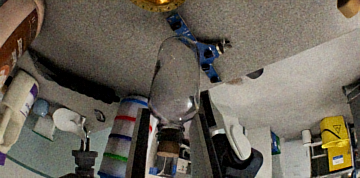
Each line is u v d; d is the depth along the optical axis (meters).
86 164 0.590
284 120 2.205
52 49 0.242
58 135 0.874
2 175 0.497
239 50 0.193
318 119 2.016
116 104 0.398
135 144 0.086
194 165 0.102
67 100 0.449
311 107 1.783
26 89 0.328
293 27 0.145
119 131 0.277
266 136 2.376
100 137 1.081
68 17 0.179
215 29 0.174
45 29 0.199
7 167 0.547
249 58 0.200
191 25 0.175
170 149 0.099
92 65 0.269
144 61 0.241
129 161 0.076
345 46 0.912
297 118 2.091
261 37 0.169
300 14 0.130
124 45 0.217
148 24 0.182
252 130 2.626
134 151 0.082
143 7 0.137
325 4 0.108
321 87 1.423
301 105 1.790
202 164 0.087
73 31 0.201
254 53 0.191
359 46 0.834
